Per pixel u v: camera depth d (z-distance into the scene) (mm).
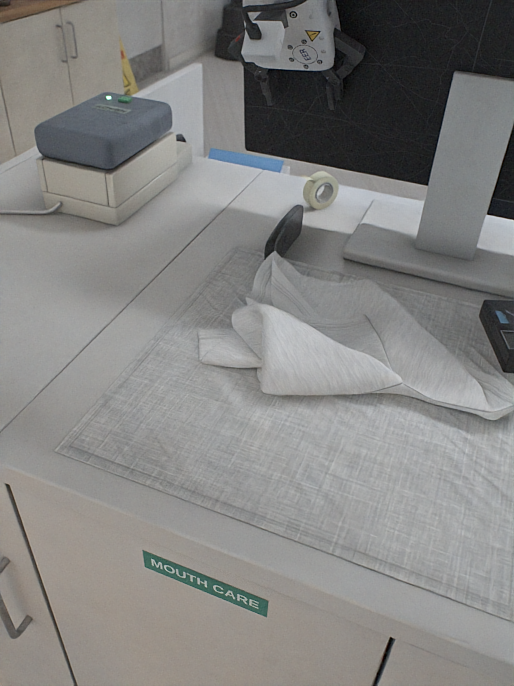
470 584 480
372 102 775
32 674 970
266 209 967
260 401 630
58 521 623
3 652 961
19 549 702
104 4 3276
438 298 789
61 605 753
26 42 2831
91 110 913
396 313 713
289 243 868
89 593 699
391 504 536
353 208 982
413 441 595
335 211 971
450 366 646
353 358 627
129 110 917
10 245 853
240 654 641
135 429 593
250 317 685
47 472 551
